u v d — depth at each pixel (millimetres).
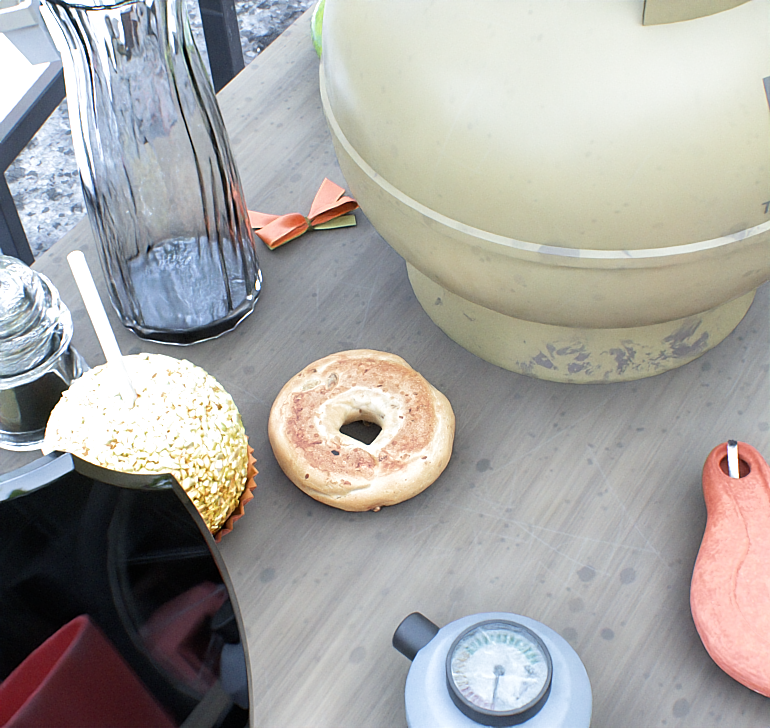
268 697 574
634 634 585
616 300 579
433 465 620
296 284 729
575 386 675
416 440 622
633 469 641
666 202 536
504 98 530
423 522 627
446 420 631
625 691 568
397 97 557
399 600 601
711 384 671
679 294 579
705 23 522
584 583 602
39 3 556
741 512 588
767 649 544
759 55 525
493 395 673
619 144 524
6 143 980
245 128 814
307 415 634
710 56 520
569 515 626
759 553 575
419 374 649
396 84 556
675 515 623
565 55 522
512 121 531
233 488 588
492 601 598
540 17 527
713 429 654
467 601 599
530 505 630
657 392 670
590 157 527
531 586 602
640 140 523
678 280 571
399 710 567
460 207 562
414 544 619
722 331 686
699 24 521
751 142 530
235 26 1291
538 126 528
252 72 848
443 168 554
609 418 661
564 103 523
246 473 608
